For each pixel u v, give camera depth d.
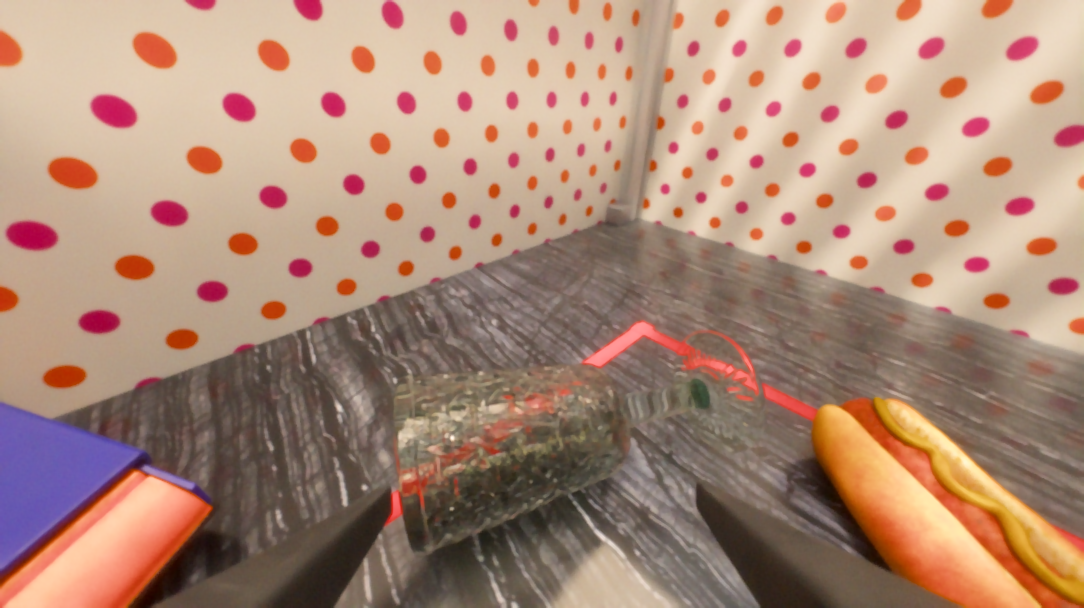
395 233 0.335
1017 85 0.290
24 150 0.178
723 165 0.469
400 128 0.300
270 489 0.192
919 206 0.357
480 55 0.322
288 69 0.236
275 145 0.248
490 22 0.316
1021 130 0.297
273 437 0.219
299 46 0.236
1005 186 0.314
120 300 0.225
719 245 0.500
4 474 0.128
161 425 0.223
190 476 0.196
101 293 0.218
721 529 0.103
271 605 0.066
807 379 0.278
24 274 0.194
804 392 0.267
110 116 0.193
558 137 0.427
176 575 0.158
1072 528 0.188
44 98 0.176
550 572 0.165
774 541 0.082
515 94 0.363
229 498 0.187
